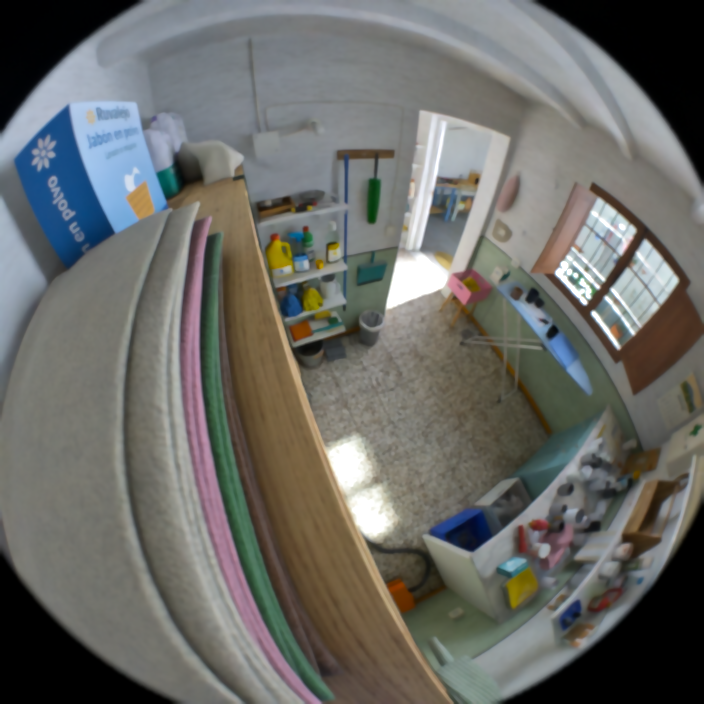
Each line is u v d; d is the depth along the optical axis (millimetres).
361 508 1573
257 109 712
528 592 447
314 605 85
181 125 523
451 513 1489
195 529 59
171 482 63
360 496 1631
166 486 61
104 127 114
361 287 2049
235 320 214
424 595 1066
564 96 333
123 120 152
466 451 1792
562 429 1581
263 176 1033
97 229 178
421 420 1988
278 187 1118
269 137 838
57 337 96
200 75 447
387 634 68
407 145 1103
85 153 100
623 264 742
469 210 4382
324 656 52
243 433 154
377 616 78
